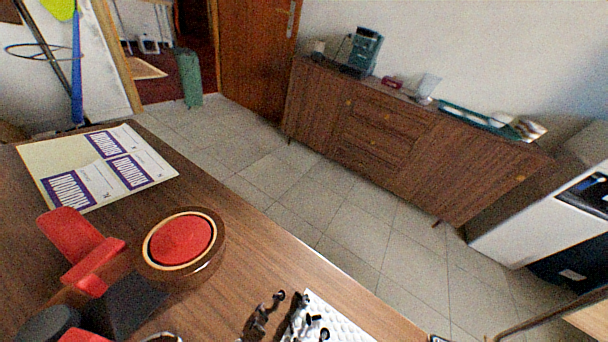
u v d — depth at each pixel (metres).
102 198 0.315
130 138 0.433
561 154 1.127
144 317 0.222
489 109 1.304
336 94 1.340
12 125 1.163
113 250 0.224
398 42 1.389
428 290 1.109
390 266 1.167
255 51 1.865
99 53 1.357
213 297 0.252
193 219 0.272
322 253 1.126
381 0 1.333
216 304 0.247
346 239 1.238
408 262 1.218
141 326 0.217
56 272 0.235
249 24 1.764
